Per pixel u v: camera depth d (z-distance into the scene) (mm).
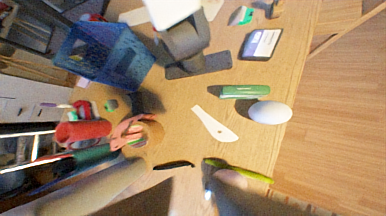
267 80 210
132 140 245
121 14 411
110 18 434
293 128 752
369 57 686
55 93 1553
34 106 1413
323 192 653
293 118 761
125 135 227
